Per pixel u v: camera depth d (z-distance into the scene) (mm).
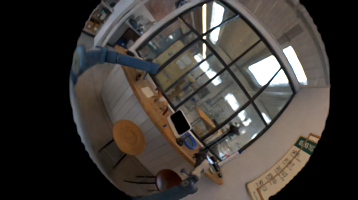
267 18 1525
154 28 960
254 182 399
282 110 891
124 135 507
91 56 187
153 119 617
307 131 364
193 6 979
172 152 905
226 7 1053
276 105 3571
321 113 265
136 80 694
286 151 443
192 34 5649
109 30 1114
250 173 536
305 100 631
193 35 5837
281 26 1327
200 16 4198
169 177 532
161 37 3762
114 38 1725
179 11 954
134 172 681
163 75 2288
